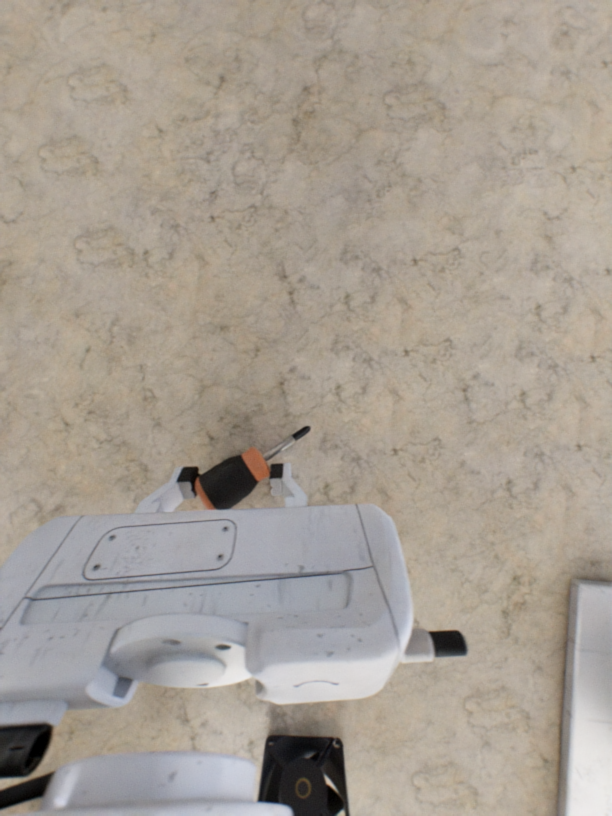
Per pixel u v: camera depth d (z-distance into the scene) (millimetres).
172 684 129
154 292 227
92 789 73
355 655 99
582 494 219
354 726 218
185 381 225
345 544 142
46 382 227
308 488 222
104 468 225
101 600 124
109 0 233
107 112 231
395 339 224
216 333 226
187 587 128
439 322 223
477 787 215
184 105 230
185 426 225
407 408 222
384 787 216
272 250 227
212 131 230
